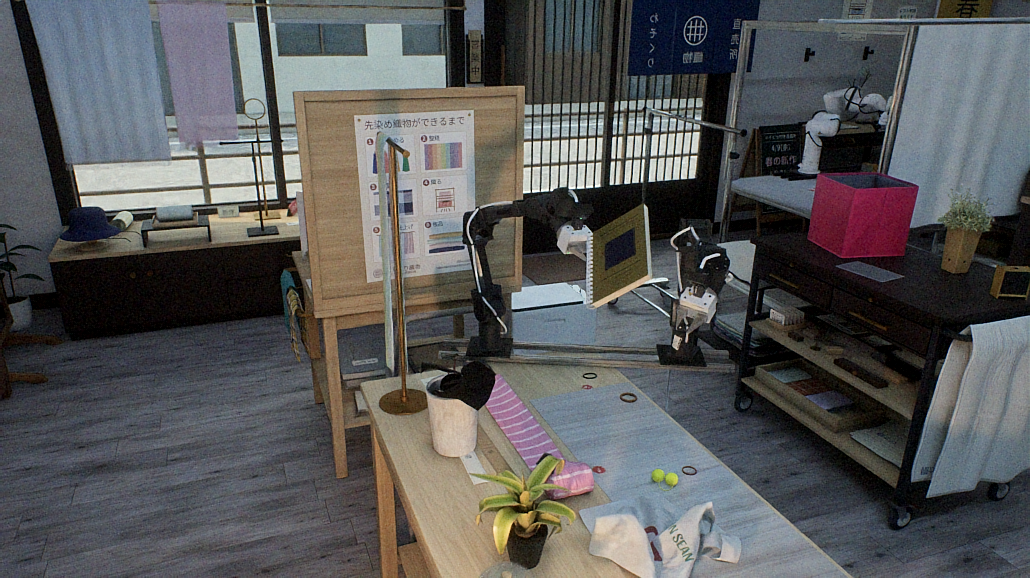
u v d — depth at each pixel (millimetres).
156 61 4130
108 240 4212
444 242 2767
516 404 2037
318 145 2485
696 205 6189
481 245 2274
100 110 4069
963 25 3263
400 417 1996
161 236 4298
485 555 1502
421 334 4286
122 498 2857
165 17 4084
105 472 3012
